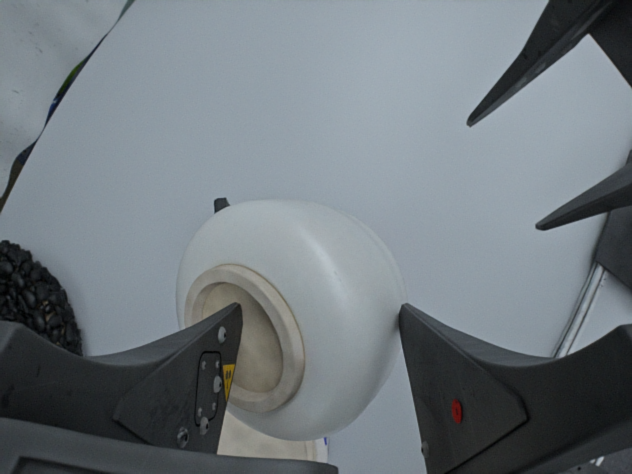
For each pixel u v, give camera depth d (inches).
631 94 17.69
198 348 3.84
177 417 3.21
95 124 19.75
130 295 18.51
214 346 4.39
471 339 3.68
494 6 18.83
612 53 4.69
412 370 5.02
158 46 20.00
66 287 18.85
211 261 6.11
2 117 16.77
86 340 18.45
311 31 19.33
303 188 18.42
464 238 17.63
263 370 5.86
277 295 5.36
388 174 18.20
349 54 19.02
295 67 19.14
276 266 5.35
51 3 15.86
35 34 16.41
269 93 19.08
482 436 2.75
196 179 18.87
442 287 17.48
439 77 18.55
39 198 19.59
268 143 18.79
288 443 14.87
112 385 2.21
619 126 17.56
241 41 19.57
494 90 4.84
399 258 17.76
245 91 19.19
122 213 19.00
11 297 15.51
